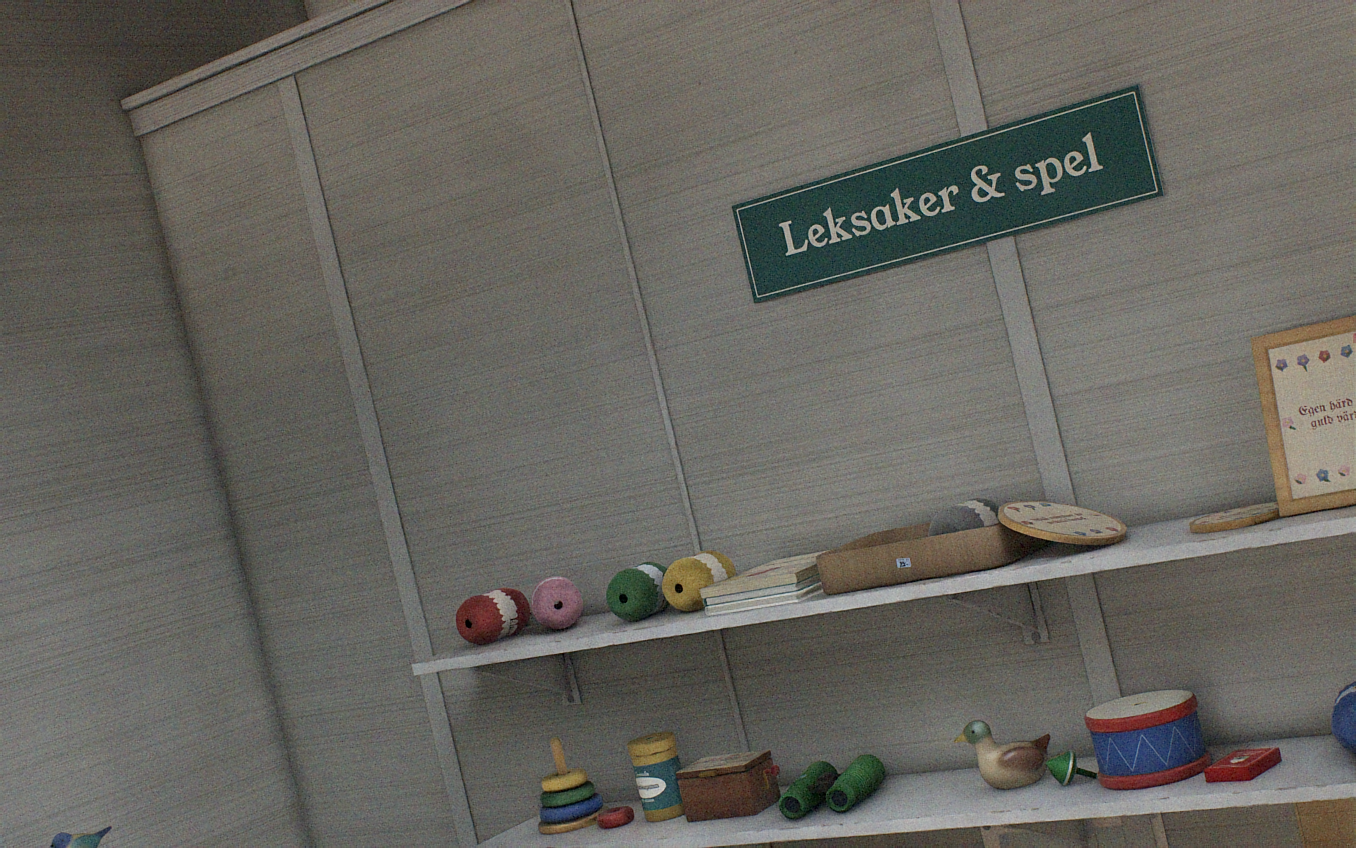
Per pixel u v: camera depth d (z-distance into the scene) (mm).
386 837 3931
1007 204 3010
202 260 3985
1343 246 2751
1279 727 2898
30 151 3816
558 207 3481
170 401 3975
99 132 3955
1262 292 2822
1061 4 2925
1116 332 2950
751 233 3266
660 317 3395
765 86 3218
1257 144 2796
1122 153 2900
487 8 3504
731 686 3417
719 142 3281
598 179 3425
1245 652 2911
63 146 3880
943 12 3024
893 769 3268
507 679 3500
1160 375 2922
